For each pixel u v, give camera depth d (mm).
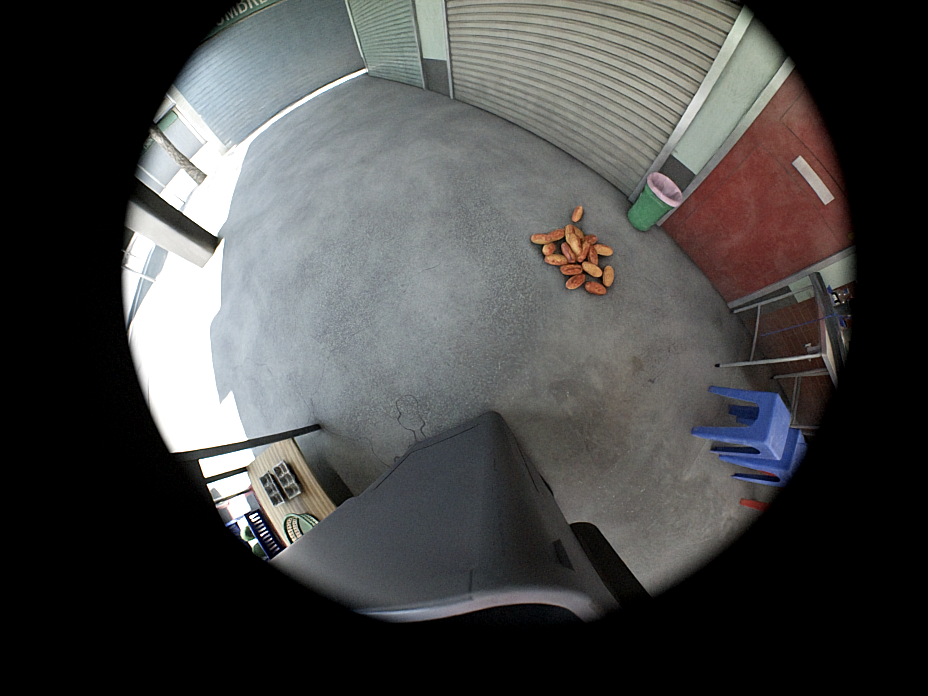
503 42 1140
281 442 487
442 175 1431
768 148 389
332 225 1253
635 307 1024
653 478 592
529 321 1001
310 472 454
